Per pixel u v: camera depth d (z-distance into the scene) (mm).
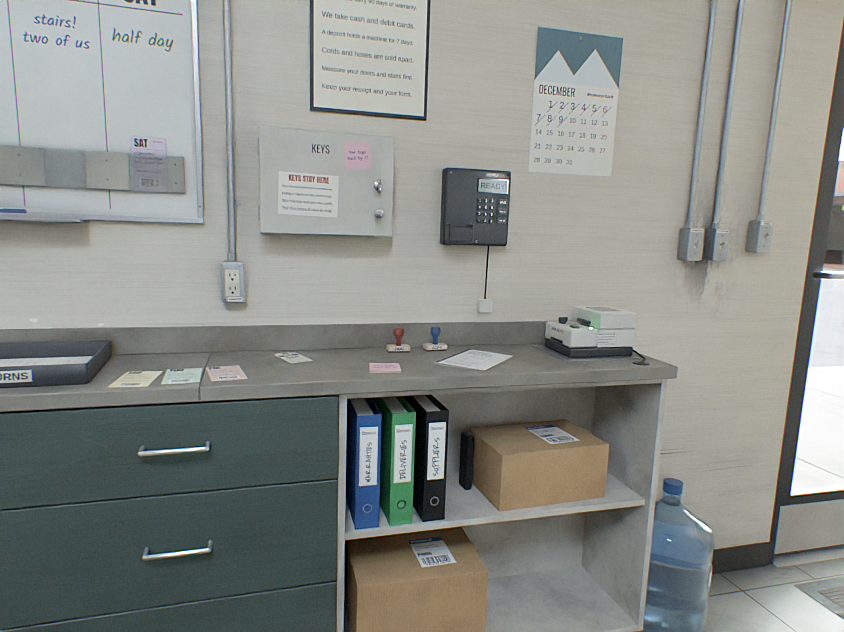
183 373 1319
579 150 1752
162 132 1429
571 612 1748
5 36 1314
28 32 1325
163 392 1211
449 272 1705
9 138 1347
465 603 1566
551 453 1580
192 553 1251
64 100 1364
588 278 1835
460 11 1592
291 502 1334
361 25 1521
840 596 2072
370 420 1405
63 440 1181
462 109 1637
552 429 1738
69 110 1370
